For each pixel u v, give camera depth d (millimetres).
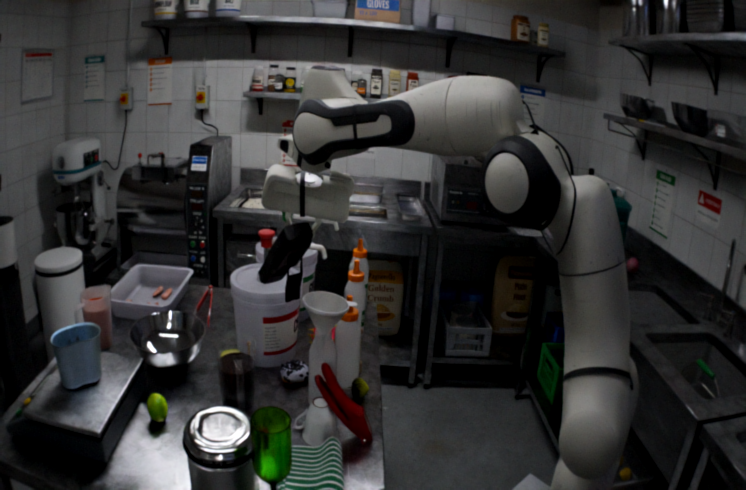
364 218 2867
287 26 3210
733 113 1725
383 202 3268
